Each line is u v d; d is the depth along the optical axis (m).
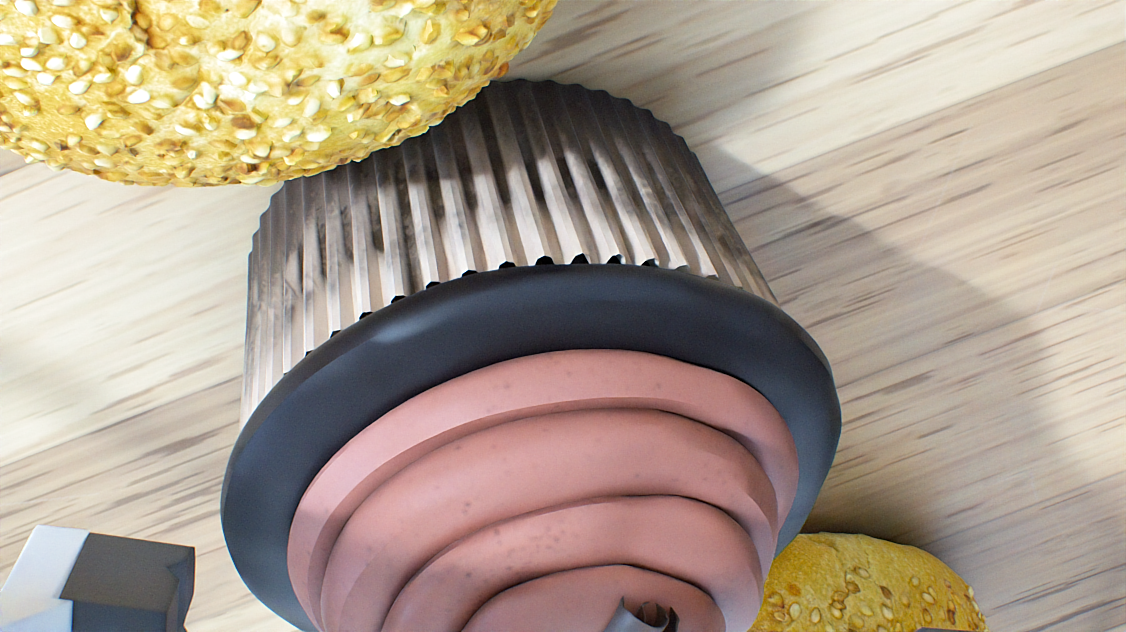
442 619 0.228
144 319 0.269
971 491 0.330
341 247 0.241
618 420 0.227
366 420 0.230
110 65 0.191
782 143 0.268
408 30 0.196
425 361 0.227
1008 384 0.312
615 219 0.238
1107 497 0.338
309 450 0.232
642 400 0.230
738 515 0.236
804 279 0.287
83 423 0.281
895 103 0.266
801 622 0.310
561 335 0.229
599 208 0.236
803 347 0.239
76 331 0.268
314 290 0.239
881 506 0.328
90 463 0.287
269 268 0.253
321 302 0.238
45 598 0.196
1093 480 0.334
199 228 0.260
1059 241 0.291
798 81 0.260
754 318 0.236
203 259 0.264
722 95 0.260
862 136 0.269
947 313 0.298
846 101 0.264
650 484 0.229
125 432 0.284
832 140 0.269
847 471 0.320
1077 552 0.348
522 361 0.227
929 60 0.262
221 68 0.193
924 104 0.267
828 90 0.262
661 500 0.229
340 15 0.191
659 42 0.252
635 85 0.256
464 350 0.227
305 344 0.234
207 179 0.212
